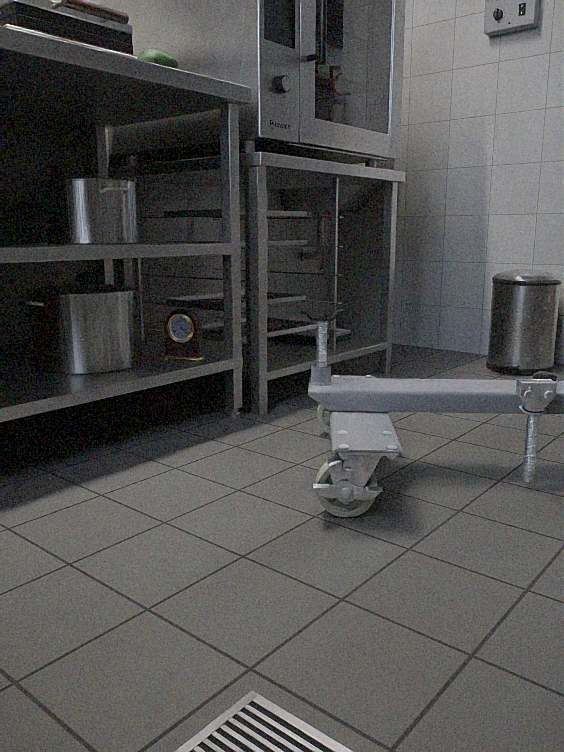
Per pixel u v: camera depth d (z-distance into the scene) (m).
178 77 1.492
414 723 0.705
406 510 1.245
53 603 0.934
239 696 0.746
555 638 0.852
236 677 0.778
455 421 1.830
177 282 2.463
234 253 1.756
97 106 1.719
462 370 2.506
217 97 1.608
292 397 2.100
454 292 2.868
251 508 1.255
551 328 2.395
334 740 0.676
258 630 0.870
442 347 2.950
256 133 1.727
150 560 1.056
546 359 2.413
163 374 1.621
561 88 2.452
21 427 1.780
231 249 1.745
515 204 2.633
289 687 0.761
